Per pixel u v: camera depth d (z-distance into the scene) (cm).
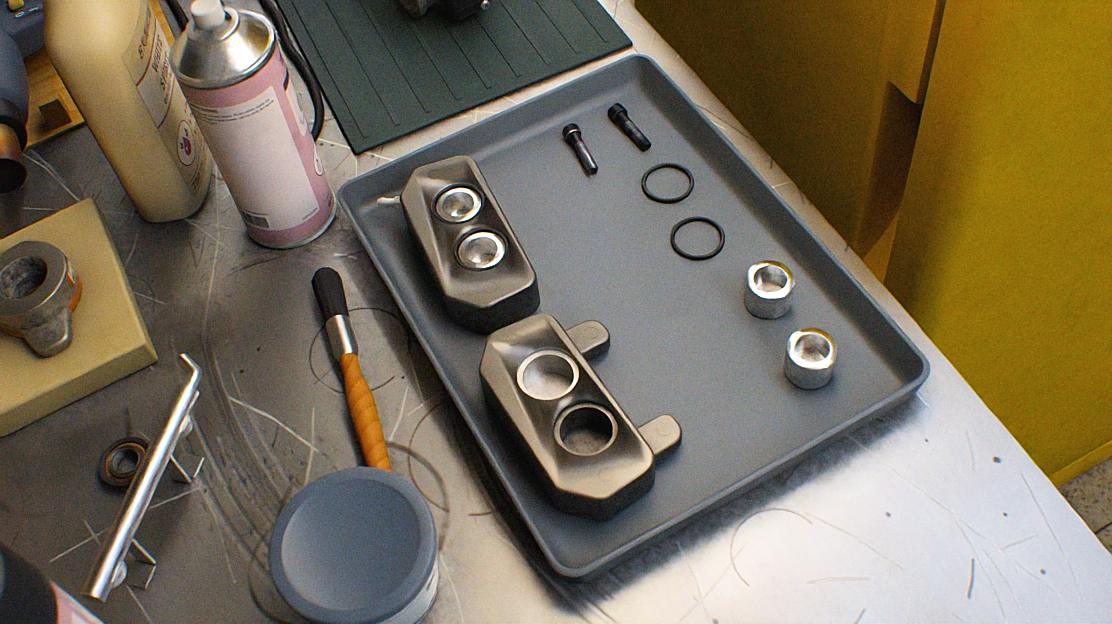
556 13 86.6
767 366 66.6
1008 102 72.1
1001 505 60.5
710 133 75.2
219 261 75.7
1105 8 69.1
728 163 74.6
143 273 75.8
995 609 57.2
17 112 79.9
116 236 78.0
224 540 63.7
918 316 92.0
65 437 68.7
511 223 74.7
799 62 94.3
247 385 69.7
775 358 66.8
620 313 69.7
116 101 68.2
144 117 70.2
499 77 83.0
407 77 83.8
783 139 103.6
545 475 60.7
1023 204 84.0
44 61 89.8
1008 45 67.7
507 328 66.2
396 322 71.4
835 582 59.0
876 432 63.8
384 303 72.4
